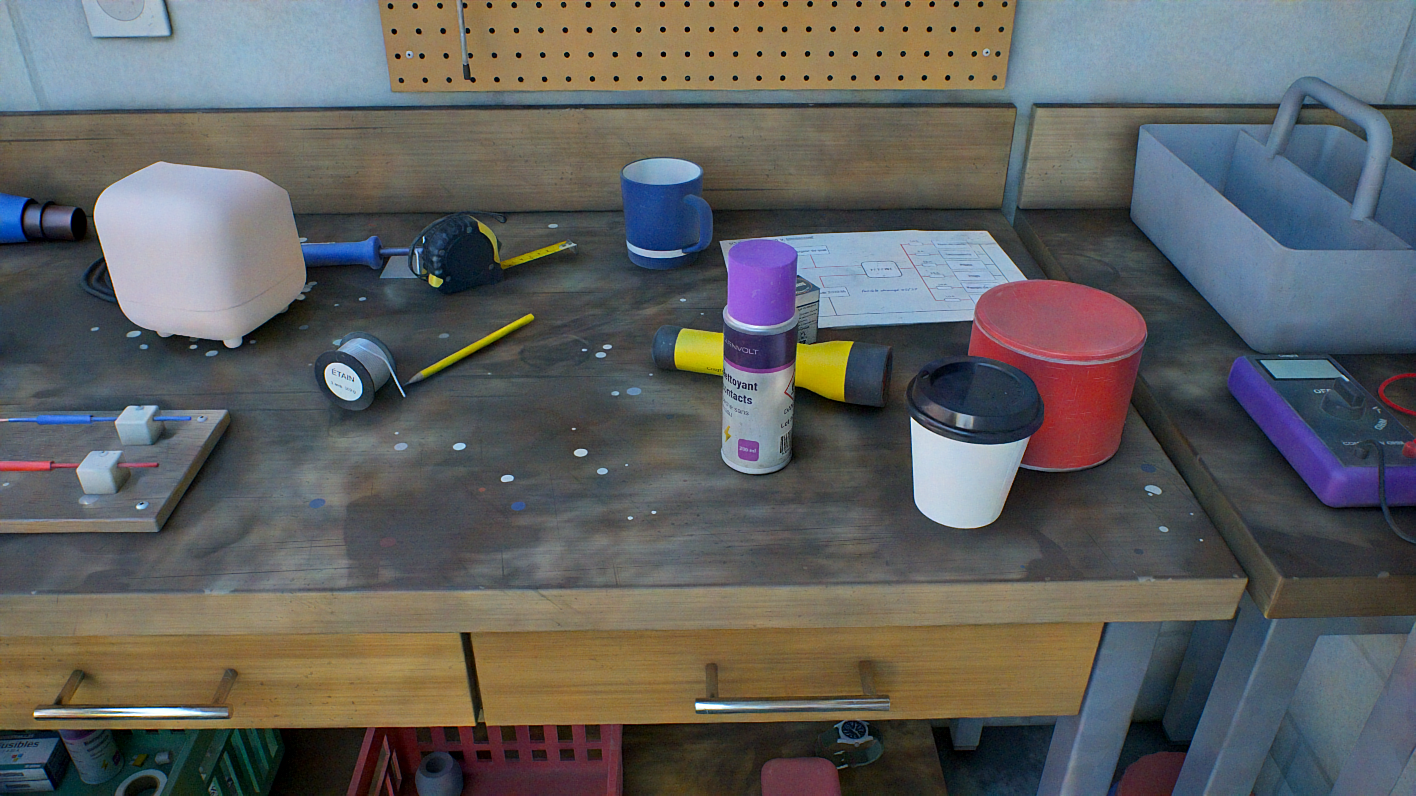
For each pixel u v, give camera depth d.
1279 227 1.073
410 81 1.120
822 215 1.201
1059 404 0.750
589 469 0.784
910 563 0.695
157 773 1.351
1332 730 1.375
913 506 0.747
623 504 0.748
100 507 0.723
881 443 0.813
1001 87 1.138
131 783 1.339
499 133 1.156
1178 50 1.142
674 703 0.776
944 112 1.155
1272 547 0.709
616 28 1.096
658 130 1.159
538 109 1.144
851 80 1.130
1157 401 0.868
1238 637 0.796
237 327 0.903
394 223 1.180
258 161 1.166
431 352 0.932
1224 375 0.901
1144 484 0.769
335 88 1.143
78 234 1.149
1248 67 1.153
